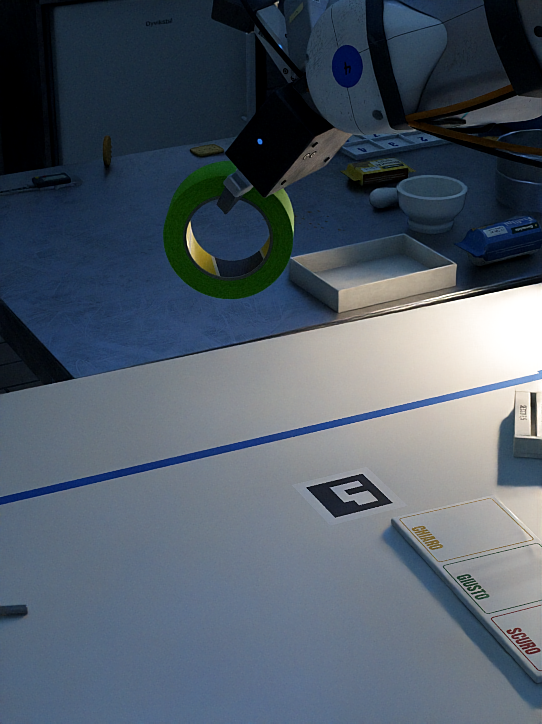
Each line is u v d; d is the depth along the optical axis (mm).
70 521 1720
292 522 1716
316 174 2778
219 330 2204
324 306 2275
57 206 2643
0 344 4155
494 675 1475
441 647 1514
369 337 2133
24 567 1640
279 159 1374
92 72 4001
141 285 2345
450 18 1082
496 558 1636
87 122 4048
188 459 1840
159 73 4088
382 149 2864
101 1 3948
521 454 1837
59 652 1510
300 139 1354
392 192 2617
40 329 2210
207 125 4211
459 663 1492
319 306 2275
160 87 4104
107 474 1810
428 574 1625
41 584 1612
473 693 1451
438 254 2357
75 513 1735
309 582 1613
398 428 1904
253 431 1900
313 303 2284
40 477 1805
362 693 1452
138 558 1654
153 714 1427
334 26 1143
